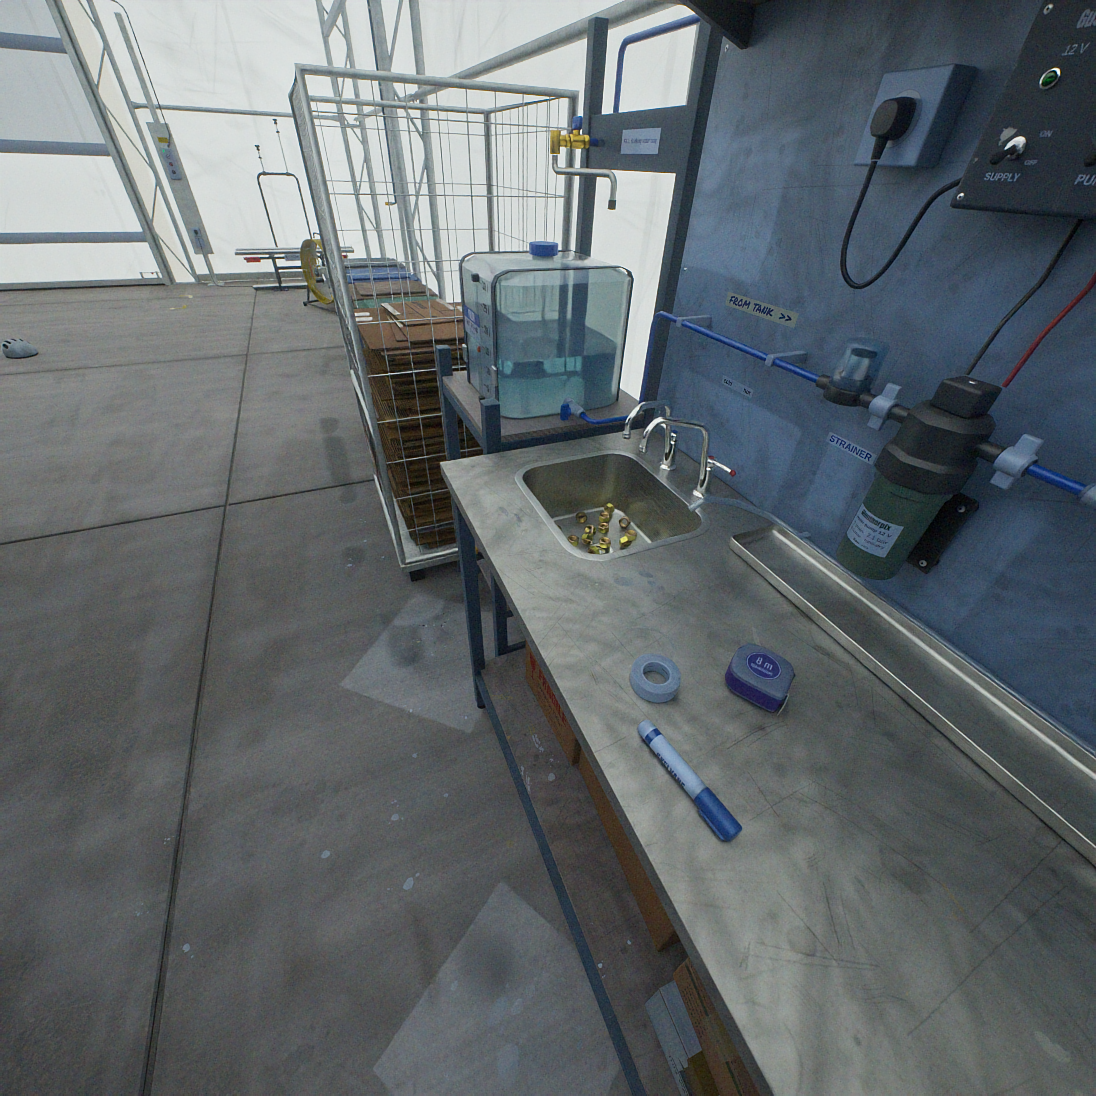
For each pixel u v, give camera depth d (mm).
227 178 6033
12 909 1133
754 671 583
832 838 474
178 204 5821
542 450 1092
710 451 1022
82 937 1097
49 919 1120
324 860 1232
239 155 5955
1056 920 427
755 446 906
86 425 3091
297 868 1216
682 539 846
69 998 1018
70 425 3083
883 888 442
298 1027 995
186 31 5239
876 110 545
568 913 1005
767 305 810
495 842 1277
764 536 856
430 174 3842
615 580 758
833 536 797
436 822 1311
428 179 3864
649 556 807
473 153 3023
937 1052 360
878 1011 377
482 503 916
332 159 6314
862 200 590
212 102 5613
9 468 2655
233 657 1715
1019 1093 345
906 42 558
